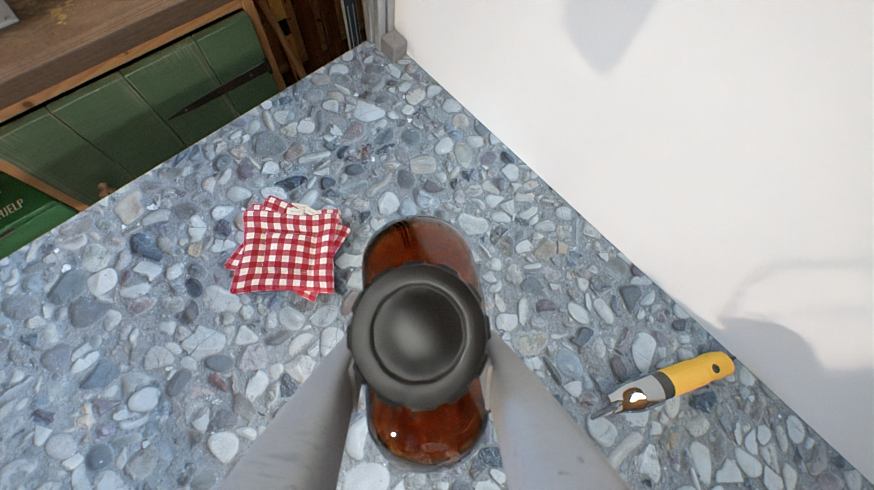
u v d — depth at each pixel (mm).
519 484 66
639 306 623
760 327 532
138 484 481
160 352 535
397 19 708
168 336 543
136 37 671
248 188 631
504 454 78
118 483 480
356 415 531
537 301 610
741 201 437
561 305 612
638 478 536
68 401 505
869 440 516
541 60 521
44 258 563
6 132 654
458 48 633
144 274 569
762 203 420
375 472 510
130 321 545
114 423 501
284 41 1034
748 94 364
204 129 932
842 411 519
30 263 559
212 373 532
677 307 629
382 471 511
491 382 91
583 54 468
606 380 578
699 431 566
